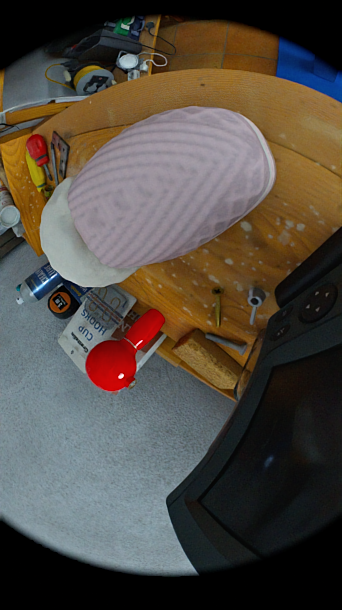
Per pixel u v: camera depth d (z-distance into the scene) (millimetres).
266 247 99
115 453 257
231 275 134
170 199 66
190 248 93
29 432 232
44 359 368
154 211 72
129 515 142
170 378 393
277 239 91
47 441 233
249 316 149
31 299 260
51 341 404
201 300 178
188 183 60
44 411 282
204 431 311
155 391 368
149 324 236
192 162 54
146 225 77
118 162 60
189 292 182
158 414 334
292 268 95
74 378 357
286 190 68
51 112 230
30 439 220
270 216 85
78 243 89
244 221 98
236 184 56
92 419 300
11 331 392
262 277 116
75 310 354
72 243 86
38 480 145
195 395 371
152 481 219
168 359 345
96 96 70
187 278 170
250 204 65
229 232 111
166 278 192
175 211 69
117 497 175
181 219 72
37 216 280
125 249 91
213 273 145
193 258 148
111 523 112
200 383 391
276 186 70
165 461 258
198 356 205
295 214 73
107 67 274
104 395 343
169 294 209
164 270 185
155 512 157
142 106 70
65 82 269
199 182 59
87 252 95
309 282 79
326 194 53
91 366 179
